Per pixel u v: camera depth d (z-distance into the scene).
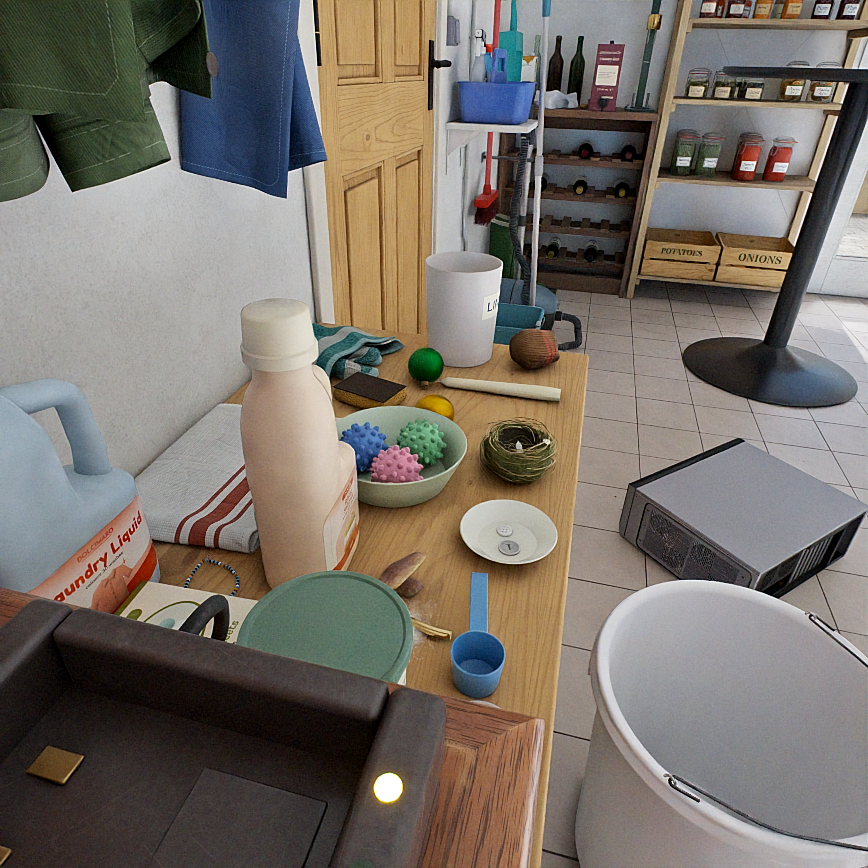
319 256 1.140
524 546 0.643
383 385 0.909
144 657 0.167
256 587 0.590
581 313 2.995
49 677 0.176
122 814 0.154
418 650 0.531
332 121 1.143
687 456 1.909
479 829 0.167
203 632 0.487
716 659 0.903
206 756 0.167
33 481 0.422
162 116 0.706
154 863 0.143
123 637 0.171
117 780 0.161
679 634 0.891
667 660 0.918
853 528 1.485
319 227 1.121
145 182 0.695
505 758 0.185
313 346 0.471
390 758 0.143
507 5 2.651
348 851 0.126
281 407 0.473
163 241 0.740
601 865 0.818
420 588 0.574
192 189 0.778
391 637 0.415
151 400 0.763
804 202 3.091
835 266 3.238
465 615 0.566
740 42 2.862
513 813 0.172
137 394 0.736
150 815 0.153
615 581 1.436
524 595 0.589
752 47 2.860
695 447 1.955
